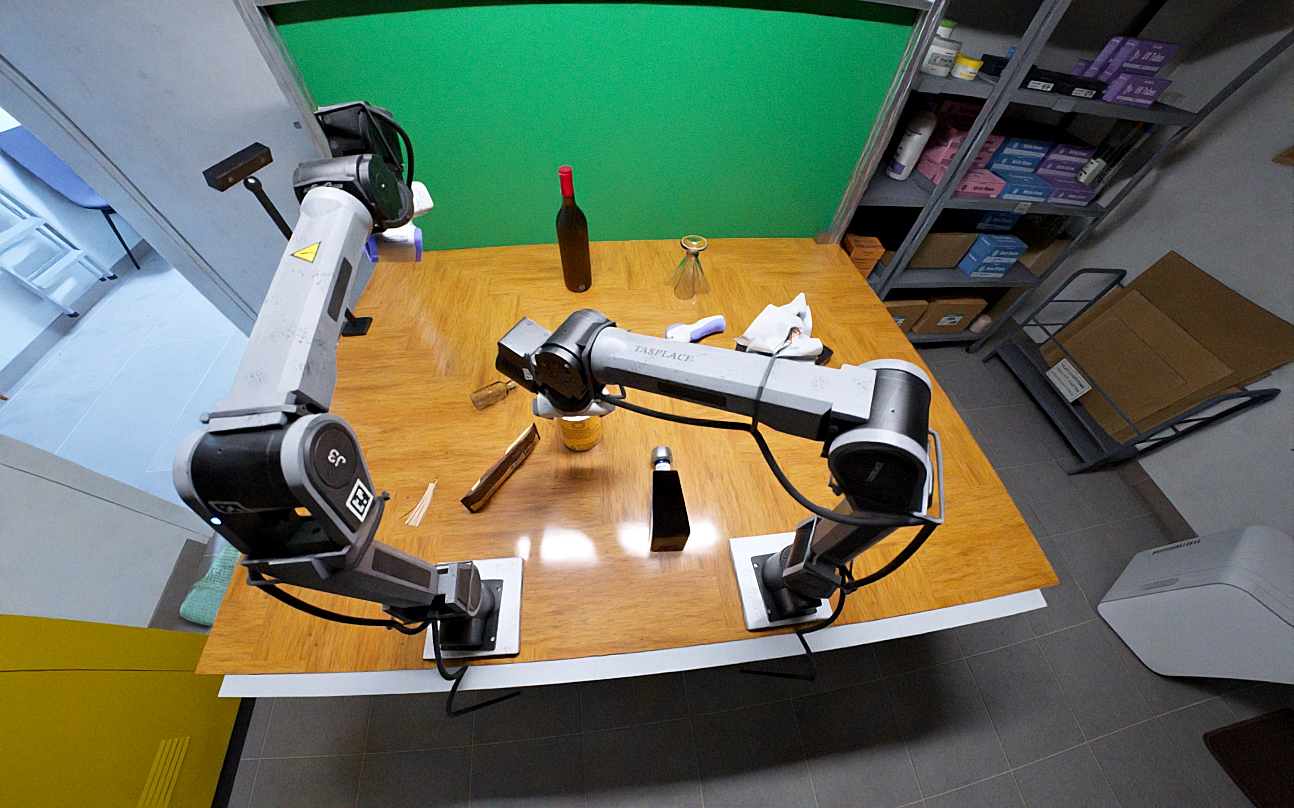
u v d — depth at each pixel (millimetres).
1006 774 970
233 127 1026
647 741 1048
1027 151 1197
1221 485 1218
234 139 1053
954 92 916
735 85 812
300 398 233
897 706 1086
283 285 256
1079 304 1678
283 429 212
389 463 697
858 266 1447
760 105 849
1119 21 1076
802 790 977
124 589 1044
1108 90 959
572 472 692
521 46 724
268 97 981
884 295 1548
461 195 971
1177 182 1246
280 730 1028
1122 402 1464
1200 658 960
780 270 1059
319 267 265
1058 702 1066
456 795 966
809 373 267
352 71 720
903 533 631
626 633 545
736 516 648
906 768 995
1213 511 1243
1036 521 1423
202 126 1009
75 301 2068
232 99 968
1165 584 1050
